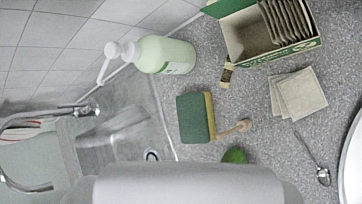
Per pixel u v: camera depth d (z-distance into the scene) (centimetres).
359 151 27.3
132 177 6.8
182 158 49.0
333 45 29.4
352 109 28.3
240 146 40.7
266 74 36.9
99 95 66.1
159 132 52.1
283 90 33.6
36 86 49.6
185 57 41.9
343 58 28.6
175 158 49.7
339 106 29.7
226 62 40.8
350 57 27.9
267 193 6.4
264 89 37.3
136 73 55.4
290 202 15.4
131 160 86.2
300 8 24.9
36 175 100.4
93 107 60.0
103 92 64.7
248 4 29.3
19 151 97.1
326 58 30.4
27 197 91.4
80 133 76.0
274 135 36.7
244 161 37.1
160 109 51.3
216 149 43.8
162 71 39.9
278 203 6.4
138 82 55.1
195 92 45.8
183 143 44.4
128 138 86.0
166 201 6.4
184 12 41.3
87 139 84.1
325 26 29.8
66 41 36.6
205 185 6.5
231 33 35.5
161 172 7.0
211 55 43.0
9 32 26.2
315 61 31.6
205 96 41.8
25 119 48.6
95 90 67.8
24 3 22.5
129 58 34.8
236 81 40.4
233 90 40.8
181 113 44.2
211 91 43.6
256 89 38.2
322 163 31.6
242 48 37.7
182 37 46.7
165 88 50.4
